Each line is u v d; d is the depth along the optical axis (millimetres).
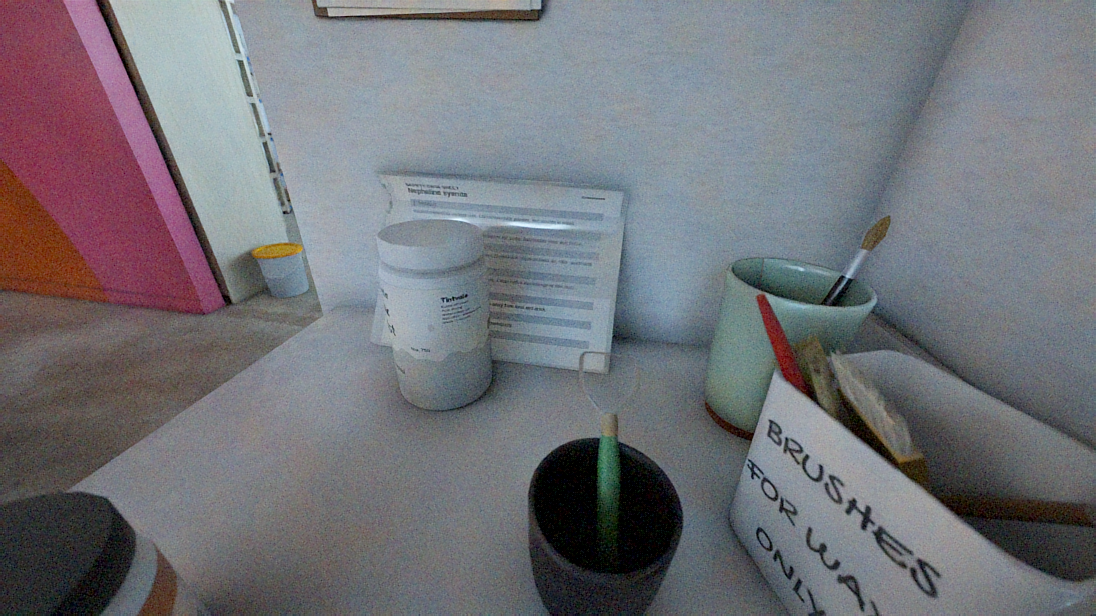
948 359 285
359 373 401
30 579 130
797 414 195
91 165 1844
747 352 297
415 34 368
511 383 397
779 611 221
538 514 220
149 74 1771
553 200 415
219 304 2263
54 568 134
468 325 325
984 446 199
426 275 293
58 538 143
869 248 287
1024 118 252
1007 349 246
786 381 201
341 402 361
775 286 350
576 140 390
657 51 344
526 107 383
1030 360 233
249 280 2399
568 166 403
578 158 398
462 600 219
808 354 211
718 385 333
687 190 396
